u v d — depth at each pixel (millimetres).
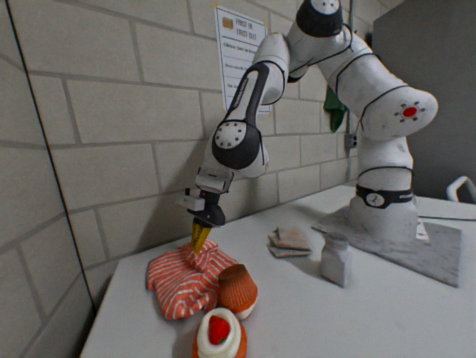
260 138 275
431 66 864
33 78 396
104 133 474
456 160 838
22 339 275
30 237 324
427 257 334
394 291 278
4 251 271
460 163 828
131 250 541
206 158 383
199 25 573
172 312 253
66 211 481
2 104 312
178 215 606
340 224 499
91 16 436
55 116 421
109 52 462
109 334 254
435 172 909
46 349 316
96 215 486
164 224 584
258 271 354
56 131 425
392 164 382
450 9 785
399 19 942
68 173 445
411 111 301
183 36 552
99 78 458
